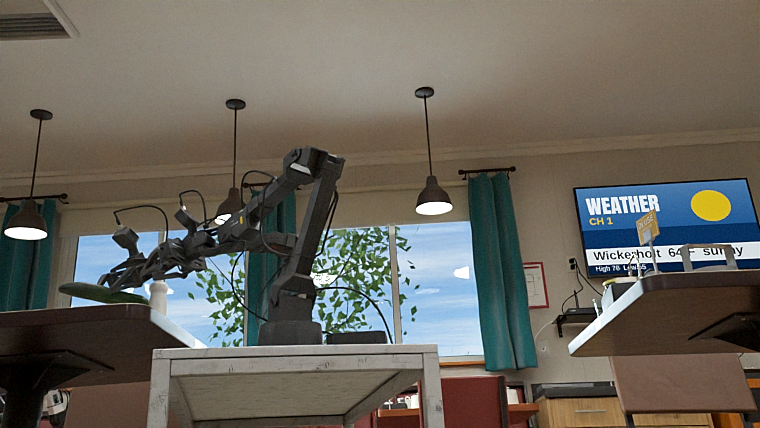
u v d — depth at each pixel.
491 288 4.846
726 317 1.655
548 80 4.484
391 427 4.039
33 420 1.729
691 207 5.005
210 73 4.232
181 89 4.383
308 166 1.505
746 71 4.525
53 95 4.397
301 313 1.501
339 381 1.550
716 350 2.052
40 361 1.732
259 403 1.819
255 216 1.651
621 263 4.887
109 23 3.770
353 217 5.154
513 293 4.811
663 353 2.081
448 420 3.201
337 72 4.278
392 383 1.522
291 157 1.541
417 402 3.630
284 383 1.535
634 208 5.019
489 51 4.152
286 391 1.648
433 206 4.236
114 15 3.711
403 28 3.905
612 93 4.677
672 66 4.417
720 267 1.465
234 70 4.212
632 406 2.281
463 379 3.234
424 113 4.793
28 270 5.035
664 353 2.082
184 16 3.734
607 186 5.086
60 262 5.168
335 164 1.527
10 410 1.720
